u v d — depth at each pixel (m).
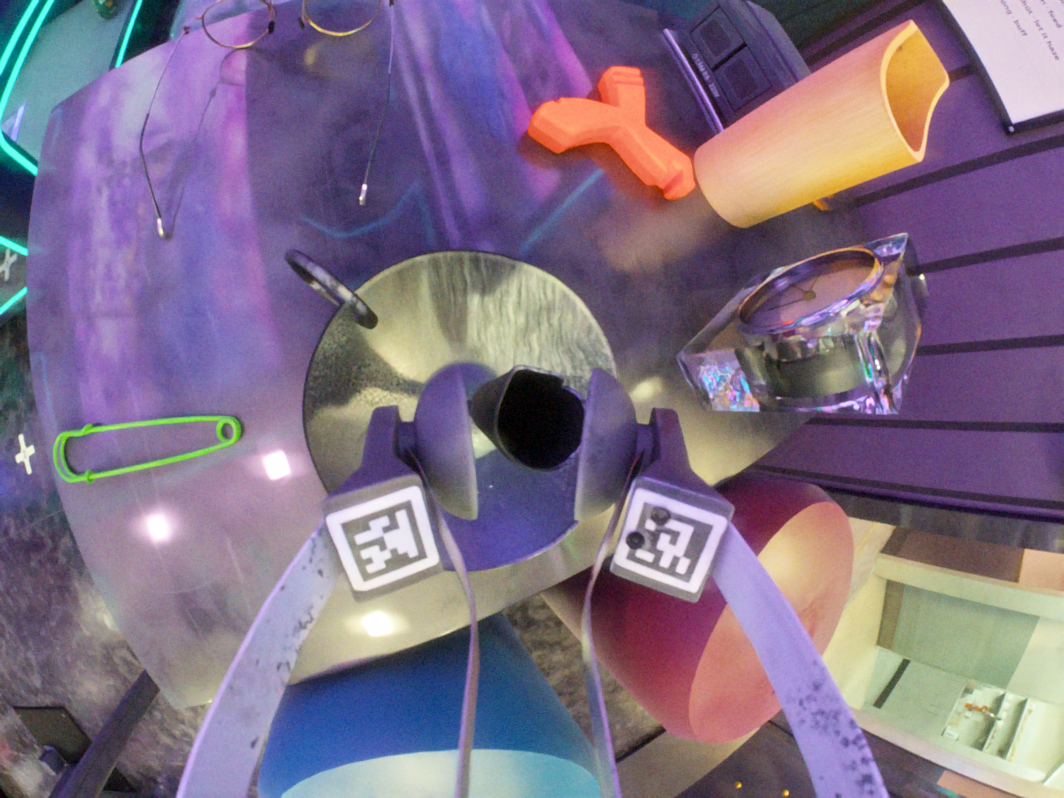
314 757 0.118
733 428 0.266
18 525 0.337
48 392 0.102
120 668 0.438
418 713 0.151
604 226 0.229
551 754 0.156
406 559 0.069
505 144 0.206
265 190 0.157
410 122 0.185
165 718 0.468
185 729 0.489
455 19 0.193
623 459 0.087
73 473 0.109
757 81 0.221
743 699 0.201
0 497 0.309
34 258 0.091
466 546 0.176
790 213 0.310
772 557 0.210
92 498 0.115
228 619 0.145
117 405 0.126
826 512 0.237
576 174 0.223
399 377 0.180
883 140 0.132
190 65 0.126
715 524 0.063
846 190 0.376
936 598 1.388
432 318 0.182
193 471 0.144
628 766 0.909
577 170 0.223
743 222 0.267
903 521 0.428
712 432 0.258
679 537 0.067
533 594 0.209
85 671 0.373
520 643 0.300
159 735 0.443
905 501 0.427
